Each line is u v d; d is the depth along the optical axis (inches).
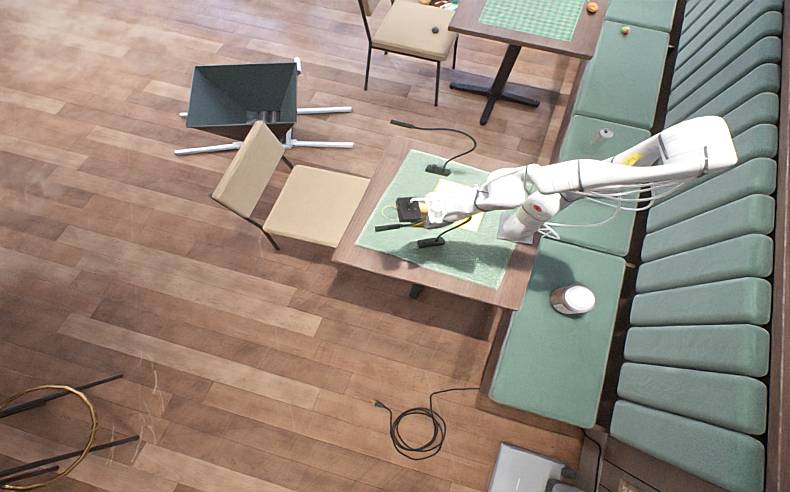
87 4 107.33
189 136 91.30
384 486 65.22
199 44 102.32
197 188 86.10
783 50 50.79
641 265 59.63
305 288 77.88
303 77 98.58
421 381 71.57
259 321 75.33
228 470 65.77
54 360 72.02
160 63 99.69
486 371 68.94
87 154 89.01
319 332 74.67
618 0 85.44
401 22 81.90
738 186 46.15
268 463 66.24
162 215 83.49
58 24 104.31
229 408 69.41
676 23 90.20
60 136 90.76
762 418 34.44
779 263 39.08
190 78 97.93
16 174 86.76
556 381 55.32
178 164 88.36
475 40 104.32
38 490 64.29
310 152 90.11
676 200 57.31
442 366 72.63
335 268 79.59
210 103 80.68
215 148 88.47
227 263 79.63
